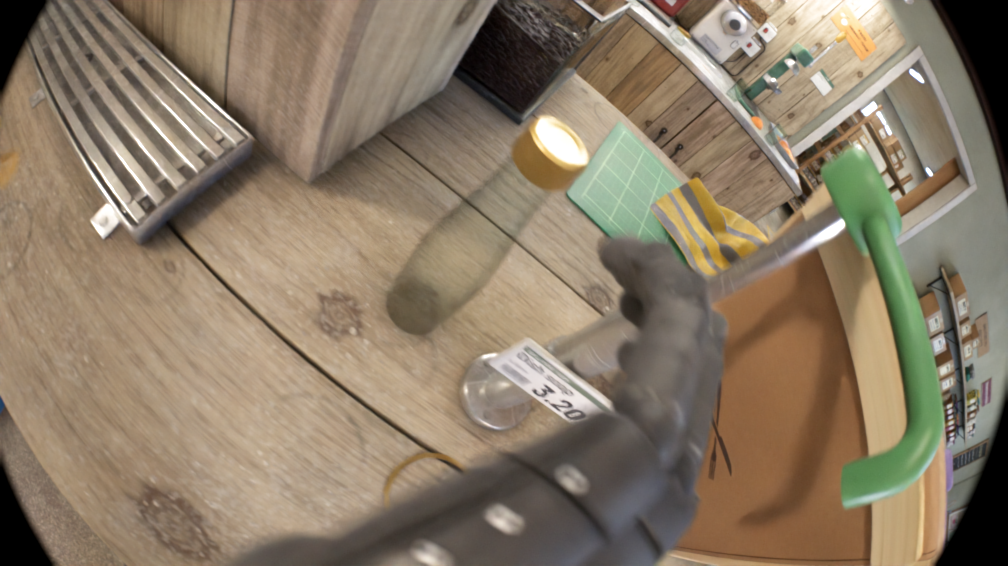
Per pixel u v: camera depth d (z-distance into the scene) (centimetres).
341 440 27.4
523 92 51.3
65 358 17.7
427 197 41.3
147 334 22.7
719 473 22.7
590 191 55.1
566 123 61.2
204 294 26.4
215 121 29.8
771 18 147.7
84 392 17.9
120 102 26.6
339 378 29.5
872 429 10.9
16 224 16.9
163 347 23.1
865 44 122.7
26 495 40.3
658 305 6.9
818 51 144.0
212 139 29.0
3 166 16.2
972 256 136.4
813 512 13.6
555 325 42.1
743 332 22.3
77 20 22.7
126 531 15.5
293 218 33.1
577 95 68.0
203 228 28.3
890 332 10.8
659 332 6.2
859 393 12.5
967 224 130.5
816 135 175.8
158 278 24.7
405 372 32.4
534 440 5.1
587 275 47.8
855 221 10.5
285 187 33.8
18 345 14.7
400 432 30.2
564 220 50.1
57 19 20.5
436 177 43.5
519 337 39.3
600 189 56.6
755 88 162.4
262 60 26.4
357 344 31.4
